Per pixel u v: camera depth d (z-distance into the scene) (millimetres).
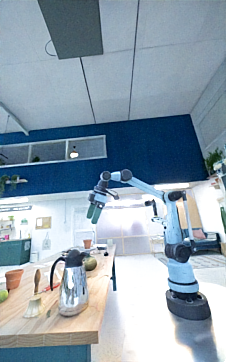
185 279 539
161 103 4992
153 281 2678
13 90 4160
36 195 5157
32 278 1000
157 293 688
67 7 1752
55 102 4647
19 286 864
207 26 3100
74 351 467
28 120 5301
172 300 532
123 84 4226
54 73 3795
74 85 4148
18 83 3978
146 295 676
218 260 3720
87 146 6397
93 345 1310
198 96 4825
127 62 3667
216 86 4104
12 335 450
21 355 481
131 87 4301
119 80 4102
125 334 442
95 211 593
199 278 2657
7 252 5031
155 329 453
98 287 763
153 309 561
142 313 540
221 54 3645
